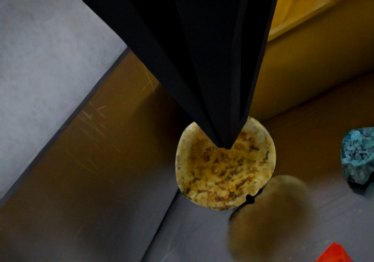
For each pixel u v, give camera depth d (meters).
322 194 0.348
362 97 0.409
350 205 0.323
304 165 0.388
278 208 0.367
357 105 0.404
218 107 0.139
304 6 0.640
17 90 0.424
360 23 0.409
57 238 0.379
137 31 0.129
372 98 0.398
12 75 0.425
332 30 0.418
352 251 0.292
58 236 0.380
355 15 0.407
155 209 0.454
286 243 0.333
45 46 0.459
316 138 0.406
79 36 0.490
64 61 0.468
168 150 0.489
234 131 0.149
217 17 0.115
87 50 0.492
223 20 0.115
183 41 0.136
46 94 0.443
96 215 0.410
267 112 0.473
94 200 0.413
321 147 0.392
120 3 0.124
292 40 0.430
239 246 0.362
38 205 0.377
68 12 0.490
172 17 0.132
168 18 0.131
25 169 0.383
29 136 0.418
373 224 0.298
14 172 0.399
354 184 0.335
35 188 0.380
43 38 0.460
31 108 0.428
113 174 0.435
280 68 0.447
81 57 0.484
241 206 0.399
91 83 0.482
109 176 0.431
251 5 0.140
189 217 0.436
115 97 0.464
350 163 0.331
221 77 0.130
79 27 0.494
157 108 0.497
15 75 0.427
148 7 0.126
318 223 0.329
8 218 0.358
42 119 0.432
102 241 0.406
